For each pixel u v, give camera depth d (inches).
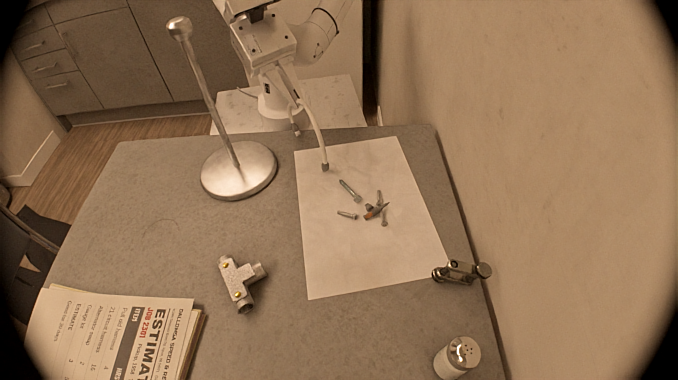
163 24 56.63
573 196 9.98
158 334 15.15
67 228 55.36
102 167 66.27
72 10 52.36
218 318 16.23
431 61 26.57
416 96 33.03
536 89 11.80
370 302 16.48
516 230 13.96
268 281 17.51
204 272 18.02
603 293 8.51
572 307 9.98
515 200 13.98
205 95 17.94
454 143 21.98
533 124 12.21
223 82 67.17
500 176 15.37
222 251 18.88
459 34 19.61
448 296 16.45
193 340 15.28
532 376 12.31
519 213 13.66
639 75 6.89
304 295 16.90
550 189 11.29
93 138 73.40
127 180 23.19
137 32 57.38
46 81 63.62
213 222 20.31
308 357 14.84
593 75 8.64
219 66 64.20
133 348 14.66
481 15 16.12
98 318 15.66
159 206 21.38
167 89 67.84
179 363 14.25
